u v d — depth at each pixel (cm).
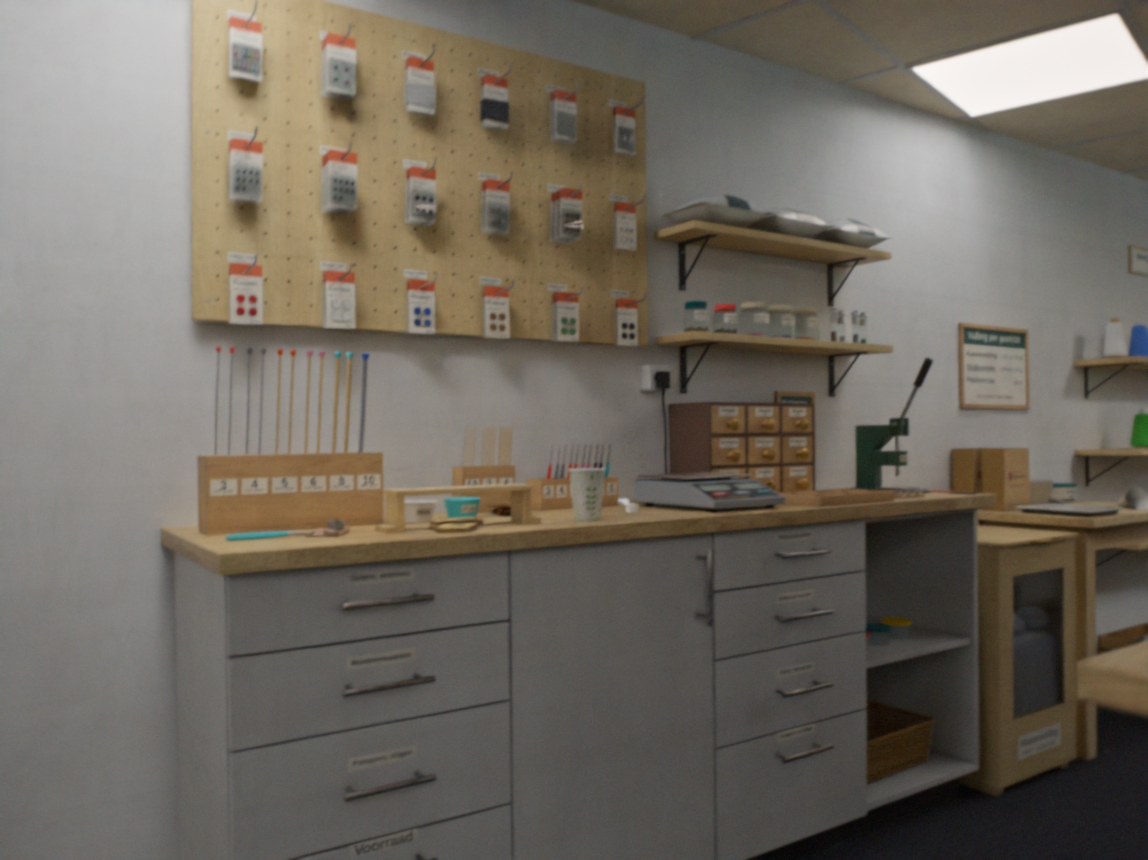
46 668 176.4
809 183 297.2
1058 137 363.1
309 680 155.7
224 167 193.0
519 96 233.3
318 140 204.3
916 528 282.1
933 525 277.1
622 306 246.0
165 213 189.3
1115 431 406.8
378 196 212.0
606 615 190.2
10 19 173.9
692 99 269.7
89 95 181.5
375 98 211.8
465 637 172.2
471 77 225.7
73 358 179.6
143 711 185.9
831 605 228.5
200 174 190.3
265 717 151.5
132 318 185.6
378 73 212.3
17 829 173.2
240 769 149.2
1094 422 396.5
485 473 218.8
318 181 204.2
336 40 200.4
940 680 275.1
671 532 196.2
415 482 219.8
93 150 181.9
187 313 191.6
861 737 234.4
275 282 198.7
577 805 185.7
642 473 257.9
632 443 256.1
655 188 261.6
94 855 180.5
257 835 150.5
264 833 151.1
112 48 183.9
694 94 270.2
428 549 164.9
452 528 171.8
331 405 208.6
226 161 193.2
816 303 298.4
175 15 190.6
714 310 263.0
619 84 251.0
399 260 214.8
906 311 324.3
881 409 316.1
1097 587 396.7
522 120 233.7
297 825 154.2
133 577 185.2
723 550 208.5
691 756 202.7
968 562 267.3
